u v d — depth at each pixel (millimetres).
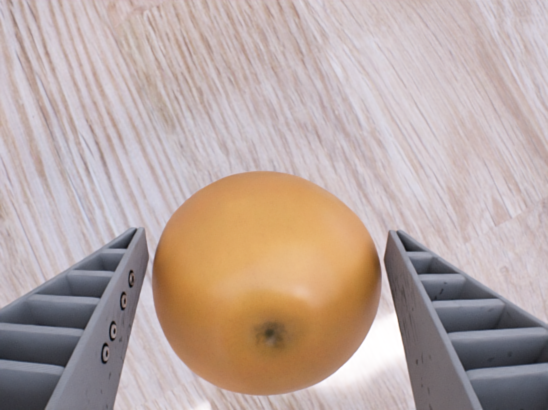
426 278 113
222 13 317
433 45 320
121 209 307
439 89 318
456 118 317
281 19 318
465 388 78
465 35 321
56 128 309
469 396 77
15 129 308
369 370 305
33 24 313
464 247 312
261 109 313
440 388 90
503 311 103
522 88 320
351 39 318
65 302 102
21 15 313
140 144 310
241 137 312
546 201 315
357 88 316
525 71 321
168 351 302
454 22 321
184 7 316
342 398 304
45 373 81
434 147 315
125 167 309
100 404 95
